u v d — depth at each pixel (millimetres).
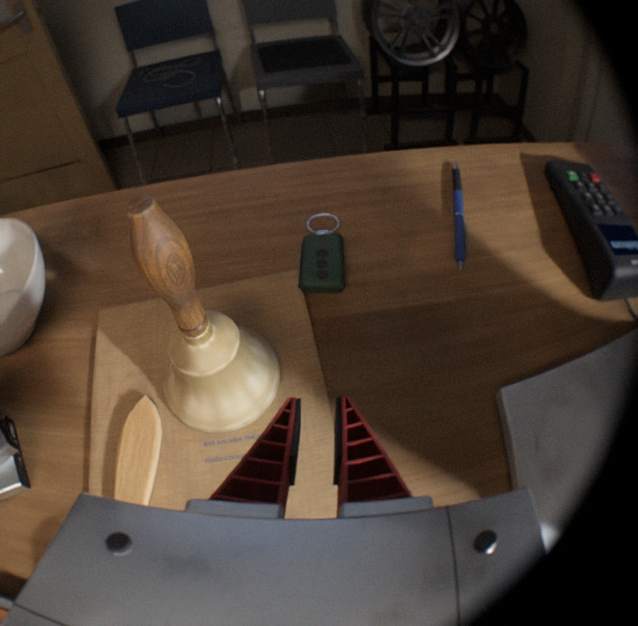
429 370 251
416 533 67
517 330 243
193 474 245
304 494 219
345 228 352
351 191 378
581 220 245
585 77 1063
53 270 407
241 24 1805
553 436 172
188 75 1698
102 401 296
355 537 71
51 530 235
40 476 266
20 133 1812
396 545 65
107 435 276
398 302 292
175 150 2209
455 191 335
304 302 310
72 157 1920
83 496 93
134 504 91
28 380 327
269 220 379
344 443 126
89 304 367
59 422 295
